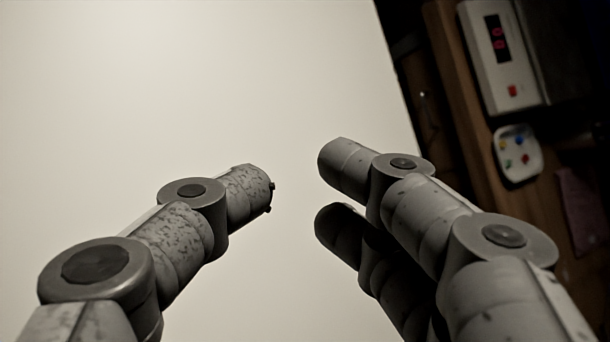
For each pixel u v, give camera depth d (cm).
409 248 8.4
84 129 45.7
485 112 86.2
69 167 44.2
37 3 45.8
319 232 12.3
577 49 92.1
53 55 45.6
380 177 9.5
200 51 54.7
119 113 47.9
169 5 53.7
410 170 9.5
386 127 69.3
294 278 55.2
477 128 83.9
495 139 82.7
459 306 6.1
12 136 42.2
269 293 53.0
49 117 44.2
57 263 7.4
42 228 41.9
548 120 98.7
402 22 173.7
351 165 10.5
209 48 55.5
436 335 7.7
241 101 56.4
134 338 6.5
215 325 48.8
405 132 71.4
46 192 42.7
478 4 83.8
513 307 5.3
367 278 10.9
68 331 5.9
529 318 5.1
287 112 59.8
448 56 85.5
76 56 46.8
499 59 83.0
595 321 92.2
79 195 44.2
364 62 69.7
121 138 47.5
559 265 89.3
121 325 6.4
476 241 6.8
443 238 7.4
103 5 49.4
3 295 39.3
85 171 45.0
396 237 8.9
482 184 84.4
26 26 44.8
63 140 44.5
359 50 69.6
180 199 10.0
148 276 7.4
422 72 94.9
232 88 56.1
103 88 47.6
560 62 86.8
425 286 9.0
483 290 5.9
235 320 50.1
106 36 48.9
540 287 5.6
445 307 6.7
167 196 10.1
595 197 100.2
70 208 43.5
